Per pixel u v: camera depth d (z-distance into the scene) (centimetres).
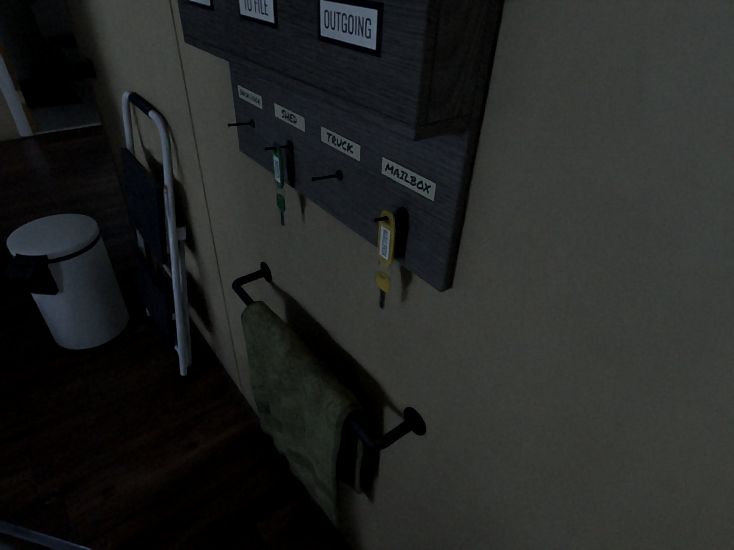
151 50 103.1
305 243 72.6
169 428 137.9
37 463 126.8
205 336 167.5
